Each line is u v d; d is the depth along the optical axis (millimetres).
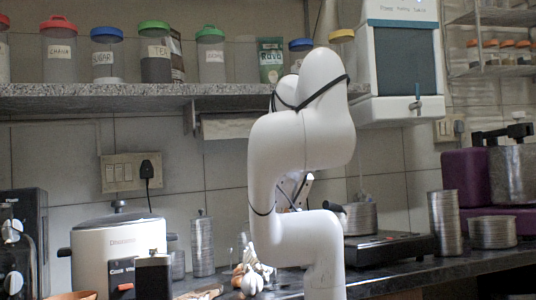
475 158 1803
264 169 711
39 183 1445
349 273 1298
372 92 1711
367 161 1914
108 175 1489
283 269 1459
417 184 2002
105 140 1527
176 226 1593
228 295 1174
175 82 1513
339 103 718
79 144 1497
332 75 730
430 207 1450
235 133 1476
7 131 1424
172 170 1602
